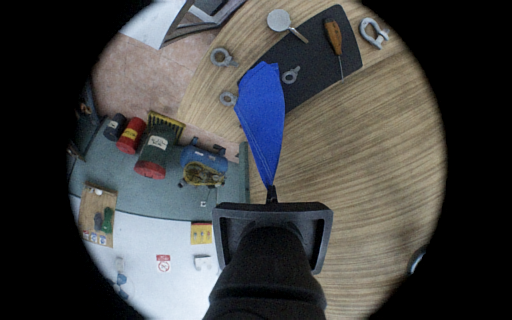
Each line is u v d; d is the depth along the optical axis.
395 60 0.115
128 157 1.098
